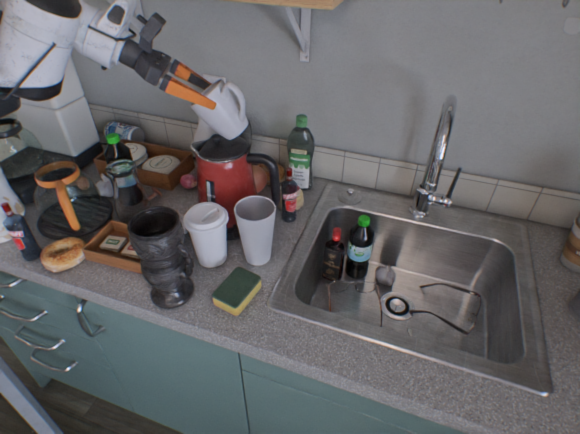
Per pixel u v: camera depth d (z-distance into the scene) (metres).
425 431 0.796
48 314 1.131
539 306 0.830
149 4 1.070
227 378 0.973
